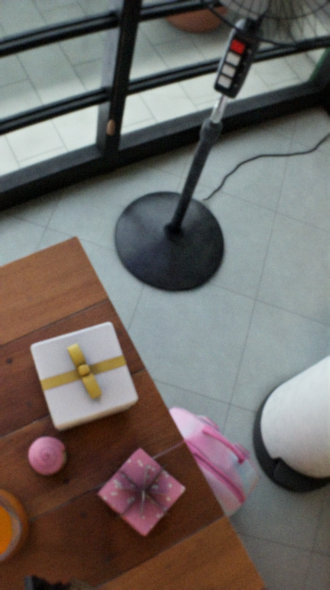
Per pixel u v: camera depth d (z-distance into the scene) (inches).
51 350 33.06
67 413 31.82
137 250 72.75
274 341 73.00
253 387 70.00
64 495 33.61
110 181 77.61
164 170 80.07
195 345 70.68
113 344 33.95
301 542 63.48
